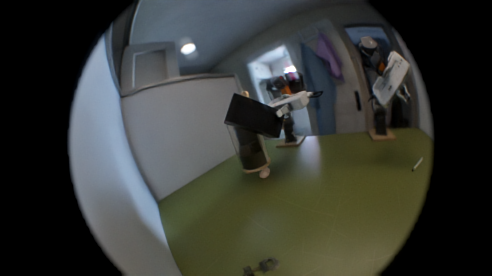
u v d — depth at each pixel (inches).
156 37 25.75
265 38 55.18
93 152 2.39
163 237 8.44
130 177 9.56
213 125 31.02
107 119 5.82
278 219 9.95
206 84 29.45
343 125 44.68
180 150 24.16
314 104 49.85
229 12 30.82
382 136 12.75
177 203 16.98
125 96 13.60
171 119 22.72
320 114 45.04
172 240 8.69
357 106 33.63
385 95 6.22
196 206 15.37
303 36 38.41
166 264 4.00
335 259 3.69
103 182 2.85
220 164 31.02
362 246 3.14
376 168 8.95
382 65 4.81
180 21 24.88
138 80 18.03
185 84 24.92
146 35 20.02
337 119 46.41
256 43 60.21
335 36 26.53
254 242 8.04
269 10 33.10
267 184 16.50
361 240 3.67
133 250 1.99
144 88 16.91
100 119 3.99
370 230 3.79
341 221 6.54
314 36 34.11
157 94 19.77
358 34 38.72
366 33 30.66
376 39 29.50
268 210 11.61
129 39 9.53
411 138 6.12
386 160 8.56
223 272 5.21
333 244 5.01
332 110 44.93
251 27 47.86
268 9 32.21
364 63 11.94
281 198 12.79
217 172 26.33
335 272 2.64
